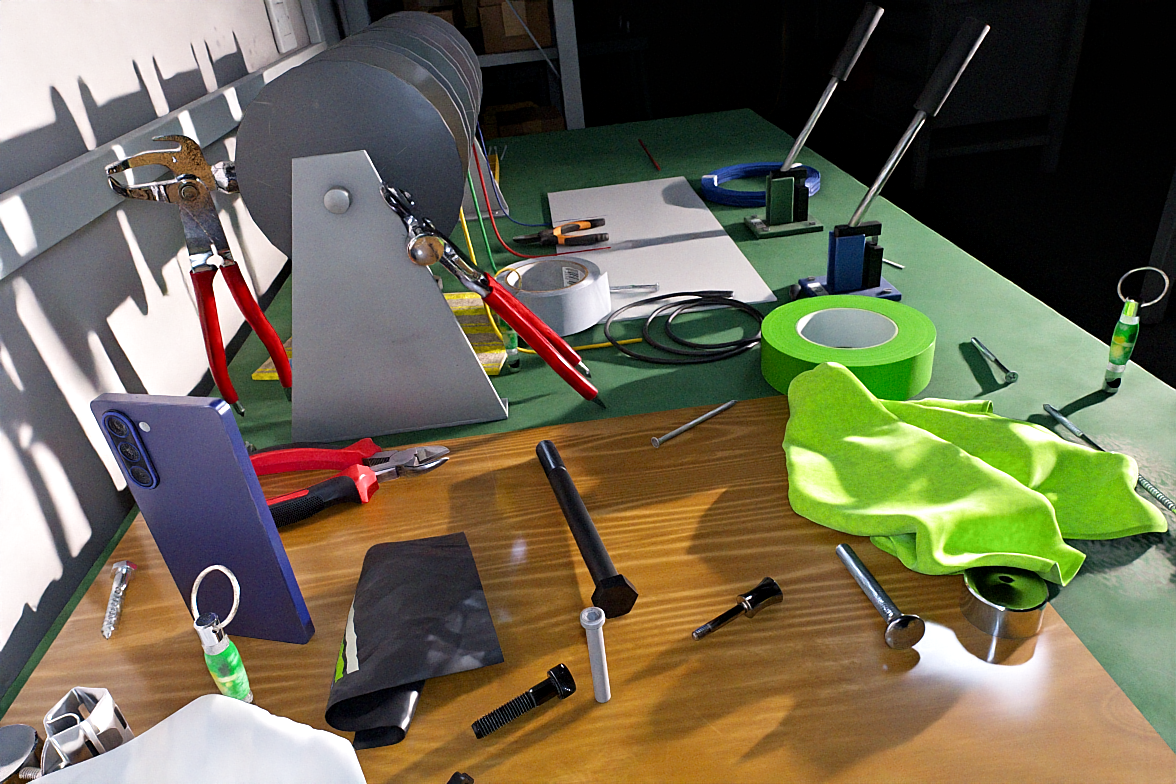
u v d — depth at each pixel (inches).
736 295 32.30
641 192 46.52
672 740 14.95
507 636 17.61
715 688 15.86
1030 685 15.23
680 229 40.10
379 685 15.89
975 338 26.98
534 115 81.27
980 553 17.80
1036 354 26.02
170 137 22.43
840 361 23.79
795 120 197.80
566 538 20.29
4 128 21.55
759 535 19.66
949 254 34.01
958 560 17.13
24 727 15.78
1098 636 16.12
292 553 20.89
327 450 23.64
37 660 18.54
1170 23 188.46
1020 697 15.03
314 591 19.53
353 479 21.96
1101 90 191.17
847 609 17.31
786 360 24.67
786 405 24.76
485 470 23.32
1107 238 112.96
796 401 23.25
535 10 64.51
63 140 24.12
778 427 23.73
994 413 23.32
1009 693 15.13
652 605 17.98
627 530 20.32
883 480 20.12
